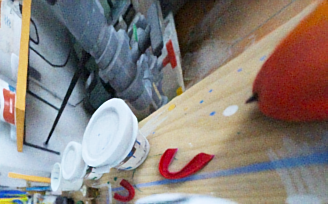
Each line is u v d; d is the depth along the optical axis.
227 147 0.130
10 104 0.319
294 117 0.083
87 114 0.922
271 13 0.450
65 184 0.380
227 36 0.547
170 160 0.173
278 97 0.080
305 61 0.067
